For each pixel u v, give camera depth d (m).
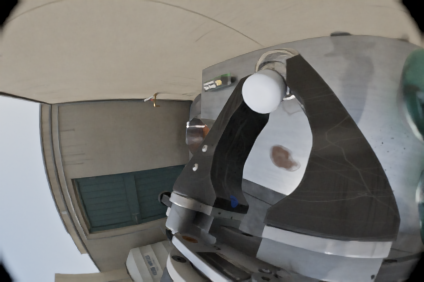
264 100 0.060
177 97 2.020
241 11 0.274
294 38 0.354
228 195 0.069
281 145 0.454
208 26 0.360
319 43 0.291
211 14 0.297
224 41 0.457
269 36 0.380
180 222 0.059
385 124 0.180
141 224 2.406
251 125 0.088
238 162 0.088
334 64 0.274
